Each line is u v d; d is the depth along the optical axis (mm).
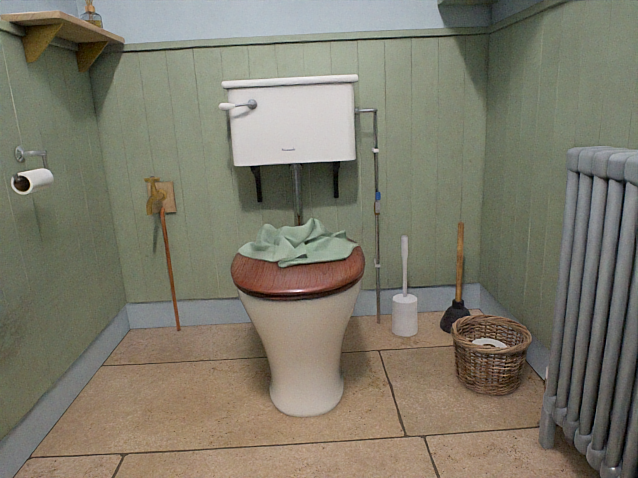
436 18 1619
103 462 1141
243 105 1451
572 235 969
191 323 1895
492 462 1079
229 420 1284
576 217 926
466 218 1803
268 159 1536
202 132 1685
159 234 1780
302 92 1483
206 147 1700
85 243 1528
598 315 872
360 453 1134
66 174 1428
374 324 1823
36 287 1236
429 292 1892
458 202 1785
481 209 1795
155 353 1679
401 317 1696
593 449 903
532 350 1460
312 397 1272
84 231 1526
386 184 1759
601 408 874
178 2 1579
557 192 1243
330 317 1121
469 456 1103
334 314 1123
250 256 1263
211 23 1601
